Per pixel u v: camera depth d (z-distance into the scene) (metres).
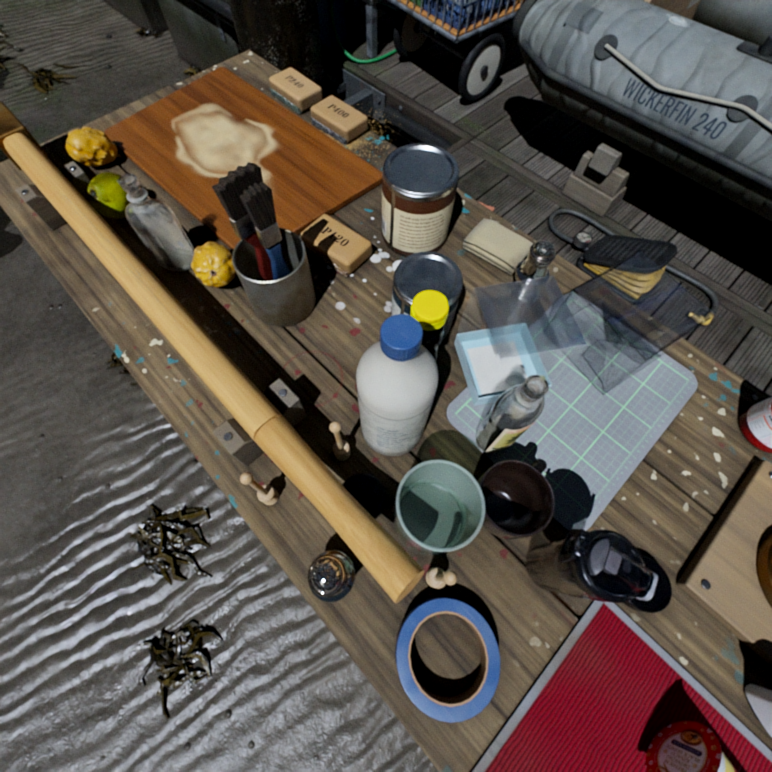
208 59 3.689
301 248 0.550
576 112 1.542
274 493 0.471
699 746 0.354
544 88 1.552
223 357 0.475
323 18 2.251
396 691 0.409
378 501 0.475
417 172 0.569
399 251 0.650
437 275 0.518
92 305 0.617
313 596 0.446
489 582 0.452
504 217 1.795
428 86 2.225
